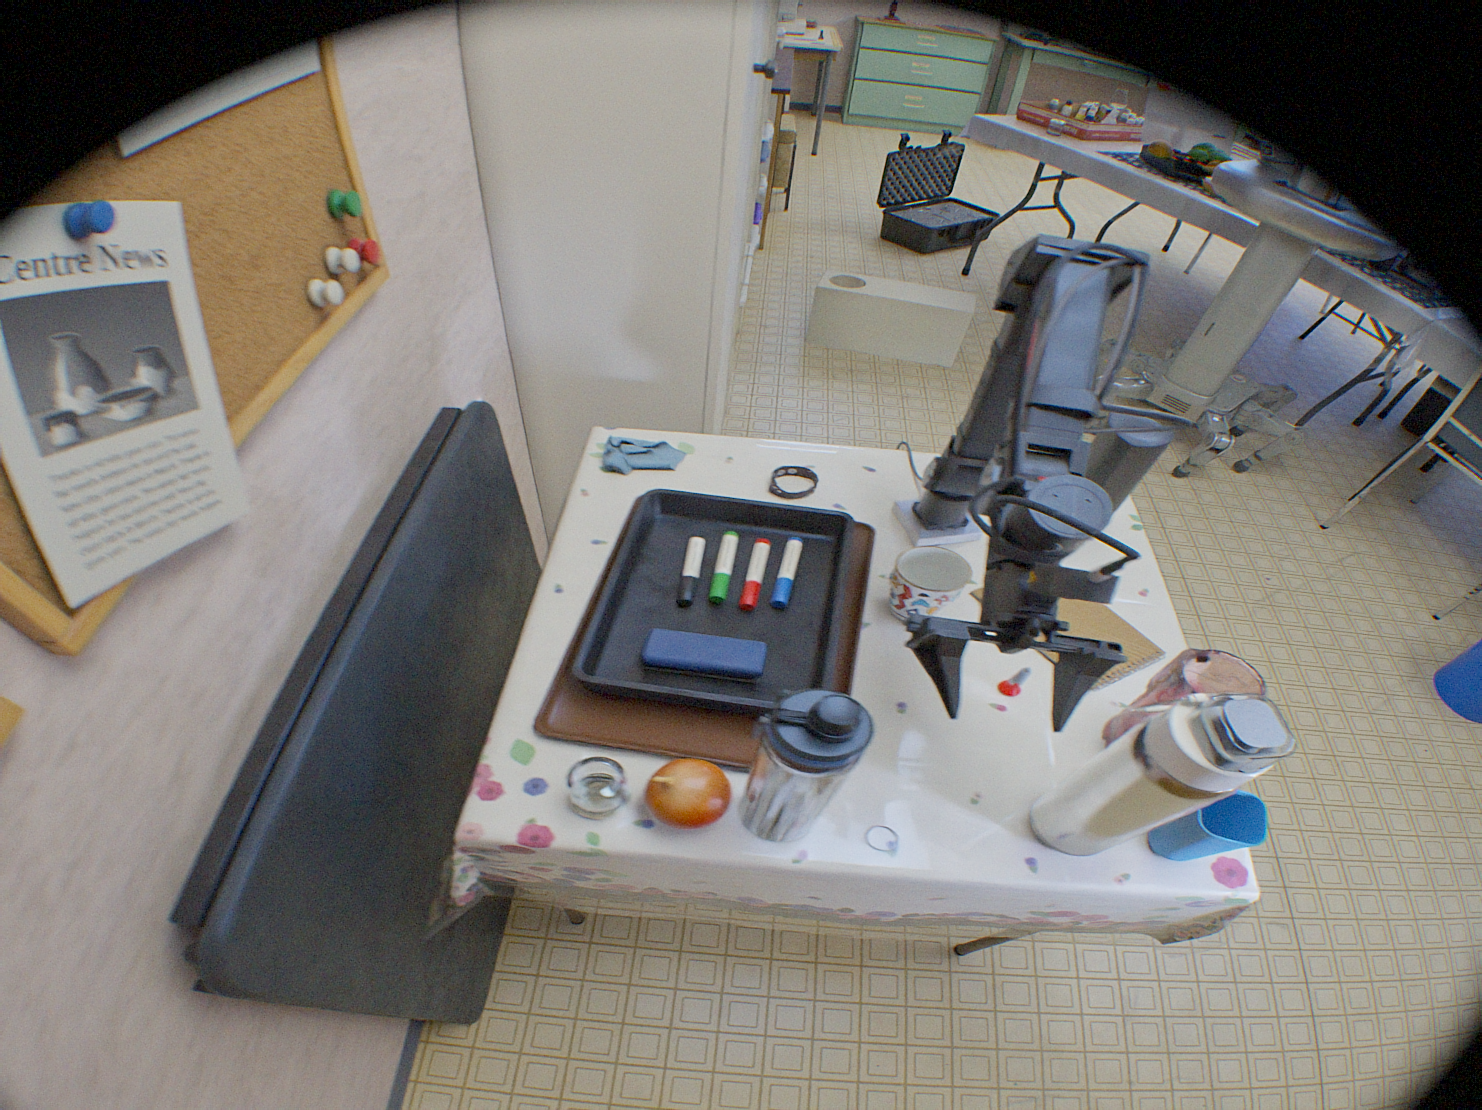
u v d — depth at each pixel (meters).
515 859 0.749
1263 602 1.888
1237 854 0.702
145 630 0.510
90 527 0.418
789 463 1.037
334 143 0.571
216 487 0.529
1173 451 2.278
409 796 0.839
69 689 0.446
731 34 0.733
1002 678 0.824
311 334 0.620
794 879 0.722
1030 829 0.715
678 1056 1.209
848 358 2.511
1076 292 0.567
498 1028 1.225
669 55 0.765
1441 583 1.980
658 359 1.213
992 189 3.747
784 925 1.350
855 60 3.997
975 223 3.077
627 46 0.756
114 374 0.412
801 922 1.355
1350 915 1.372
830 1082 1.189
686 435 1.067
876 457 1.052
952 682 0.568
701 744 0.752
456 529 0.883
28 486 0.368
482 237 1.002
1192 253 3.386
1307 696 1.705
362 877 0.740
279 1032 0.754
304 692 0.645
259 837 0.563
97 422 0.408
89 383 0.395
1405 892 1.401
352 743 0.692
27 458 0.363
